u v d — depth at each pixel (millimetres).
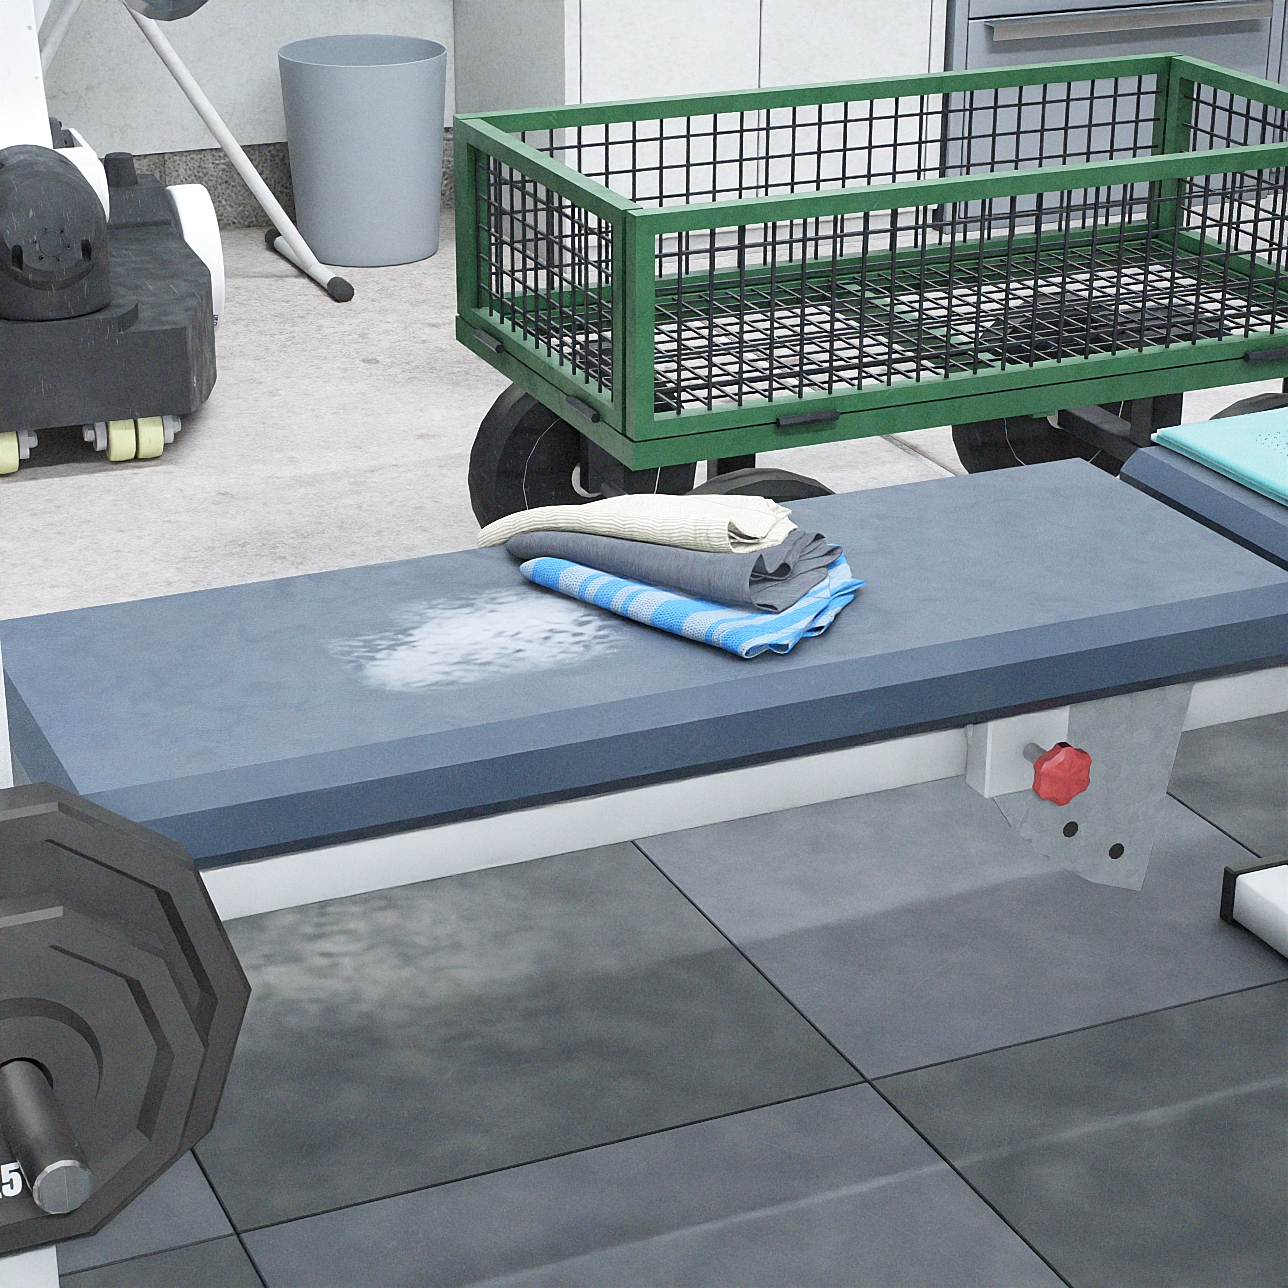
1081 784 1738
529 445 2846
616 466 2854
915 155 4256
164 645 1611
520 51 4114
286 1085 2019
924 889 2303
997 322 3068
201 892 1200
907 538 1779
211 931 1208
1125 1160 1933
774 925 2245
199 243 3681
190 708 1529
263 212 4345
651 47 4013
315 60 4197
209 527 3105
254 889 1606
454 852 1653
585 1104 1997
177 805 1442
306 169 4091
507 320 2729
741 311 2447
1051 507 1833
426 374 3637
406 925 2242
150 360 3232
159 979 1163
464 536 3082
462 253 2768
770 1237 1847
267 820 1462
